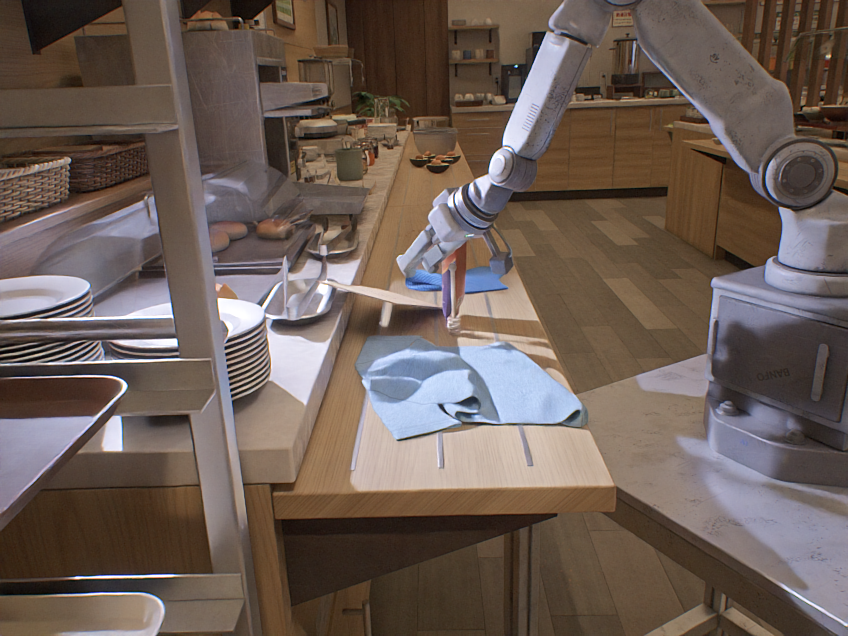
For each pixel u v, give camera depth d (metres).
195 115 1.583
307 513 0.694
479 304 1.232
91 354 0.774
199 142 1.602
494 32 7.048
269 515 0.695
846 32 4.080
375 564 0.743
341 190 1.909
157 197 0.443
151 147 0.433
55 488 0.690
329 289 1.140
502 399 0.859
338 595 1.115
